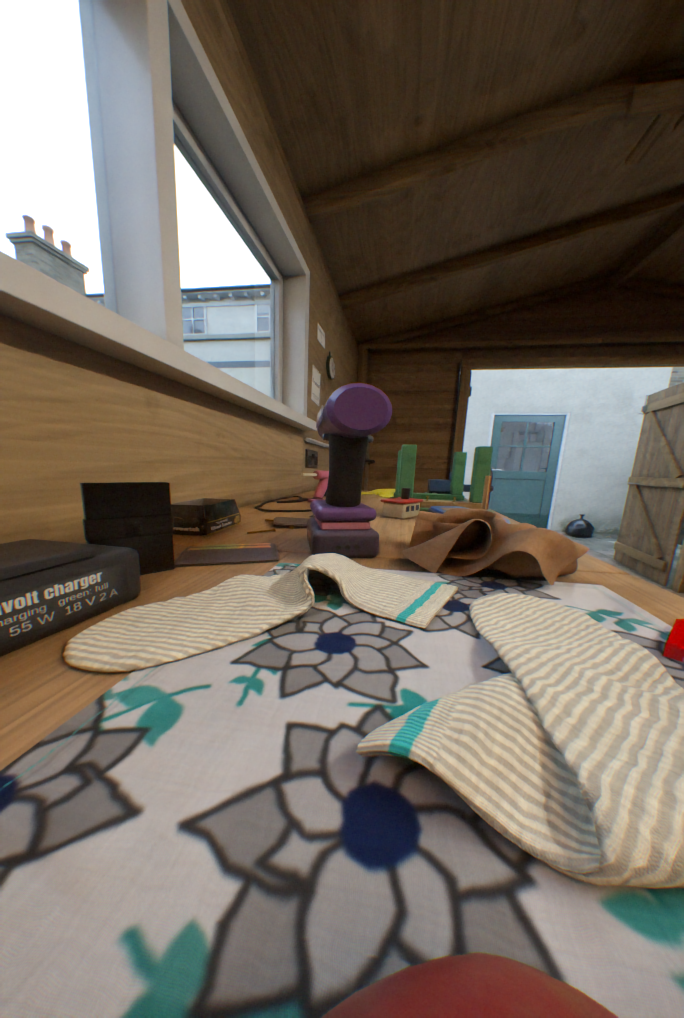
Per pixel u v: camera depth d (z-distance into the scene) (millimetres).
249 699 135
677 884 72
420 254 1439
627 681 142
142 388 462
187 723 121
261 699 135
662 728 109
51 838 83
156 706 130
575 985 62
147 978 61
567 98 902
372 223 1207
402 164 988
